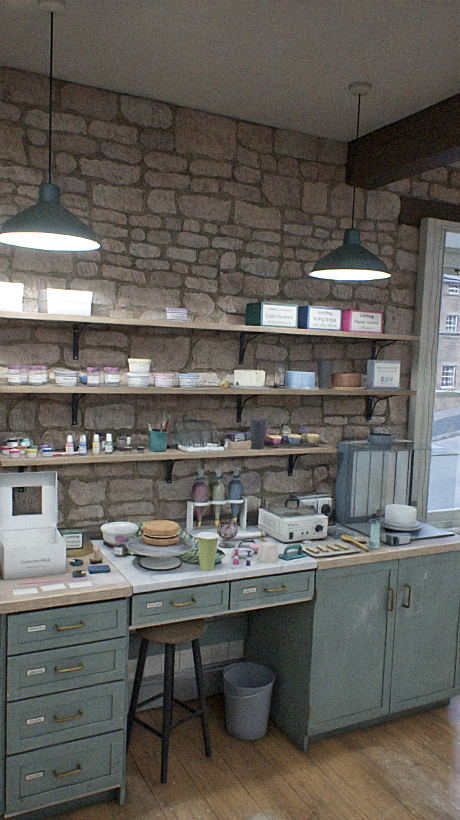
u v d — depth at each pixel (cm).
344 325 345.0
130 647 311.8
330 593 290.6
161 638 266.3
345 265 270.1
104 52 256.5
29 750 236.1
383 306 375.6
